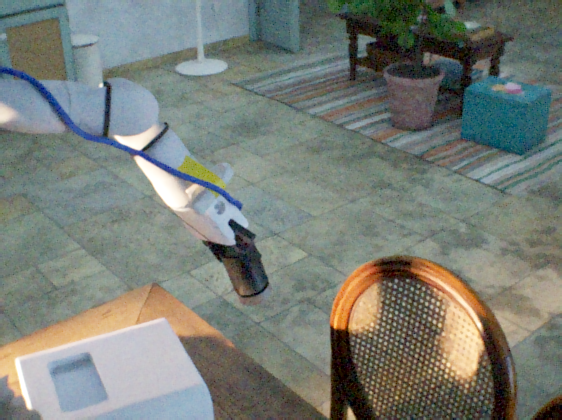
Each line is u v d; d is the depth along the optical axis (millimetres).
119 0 5251
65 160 4126
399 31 4431
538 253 3156
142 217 3521
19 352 1412
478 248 3206
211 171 1113
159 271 3104
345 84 5122
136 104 997
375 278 1426
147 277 3066
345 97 4891
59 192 3775
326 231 3366
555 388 2414
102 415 895
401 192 3686
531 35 6203
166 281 3037
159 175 1086
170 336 1030
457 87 4561
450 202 3583
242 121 4568
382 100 4828
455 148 4128
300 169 3945
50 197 3728
